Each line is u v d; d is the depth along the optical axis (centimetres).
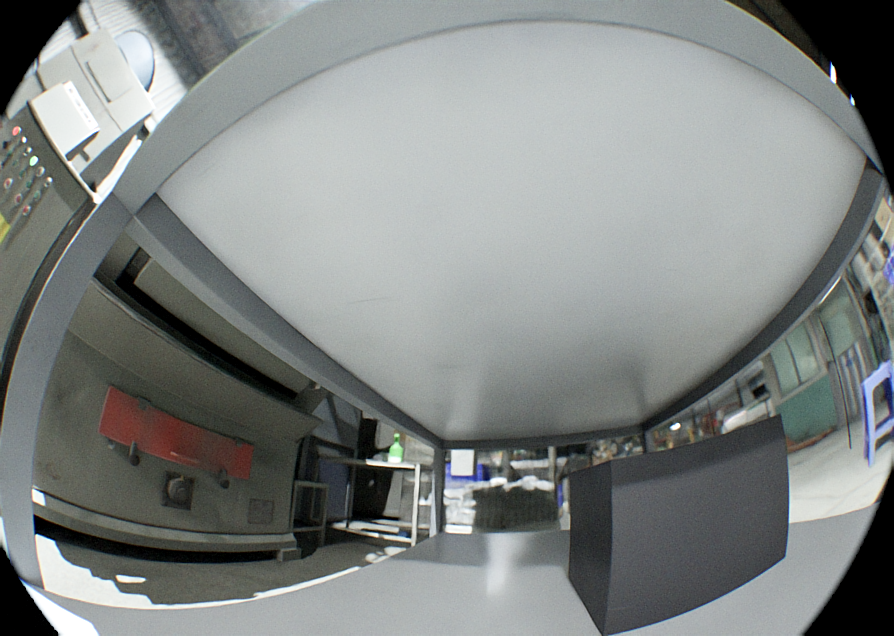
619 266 32.4
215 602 40.9
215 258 33.7
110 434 45.9
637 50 11.1
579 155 21.0
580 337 48.6
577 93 16.1
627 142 18.6
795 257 21.1
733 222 21.8
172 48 139.1
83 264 14.3
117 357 52.8
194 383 77.3
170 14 92.3
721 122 12.9
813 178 9.5
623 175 21.7
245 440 101.8
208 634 12.9
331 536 174.2
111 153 72.6
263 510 100.4
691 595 16.8
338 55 11.8
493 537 108.6
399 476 331.3
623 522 27.1
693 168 18.4
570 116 18.0
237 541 79.6
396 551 156.4
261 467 106.7
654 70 12.0
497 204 27.0
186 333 83.9
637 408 93.0
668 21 6.1
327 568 102.3
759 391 479.5
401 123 20.2
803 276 23.2
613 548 25.8
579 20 8.5
